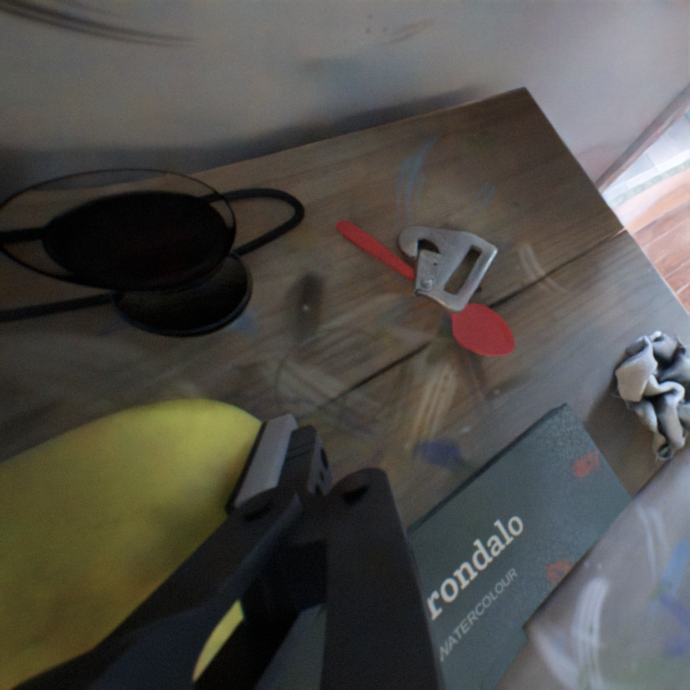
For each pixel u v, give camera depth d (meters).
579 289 0.388
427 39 0.358
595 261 0.407
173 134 0.304
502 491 0.279
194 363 0.264
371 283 0.320
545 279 0.379
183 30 0.253
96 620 0.105
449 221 0.364
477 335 0.330
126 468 0.116
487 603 0.254
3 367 0.244
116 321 0.260
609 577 0.308
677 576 0.326
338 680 0.062
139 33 0.248
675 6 0.562
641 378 0.337
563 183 0.429
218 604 0.079
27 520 0.111
